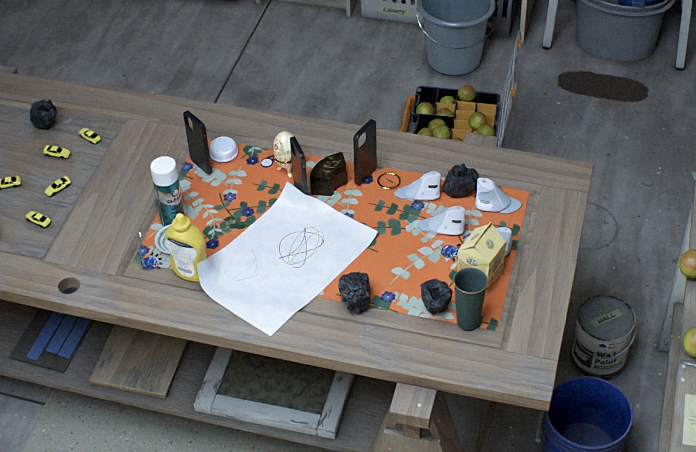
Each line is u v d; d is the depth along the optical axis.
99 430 3.344
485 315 2.656
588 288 3.664
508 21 4.533
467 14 4.463
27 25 4.764
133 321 2.678
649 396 3.363
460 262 2.681
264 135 3.098
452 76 4.424
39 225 2.906
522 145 4.141
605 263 3.735
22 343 3.245
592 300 3.386
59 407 3.405
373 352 2.582
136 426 3.352
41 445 3.311
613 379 3.412
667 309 3.349
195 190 2.974
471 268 2.571
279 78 4.448
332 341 2.607
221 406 3.044
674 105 4.273
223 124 3.135
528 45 4.547
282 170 3.015
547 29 4.462
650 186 3.976
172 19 4.746
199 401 3.056
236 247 2.829
